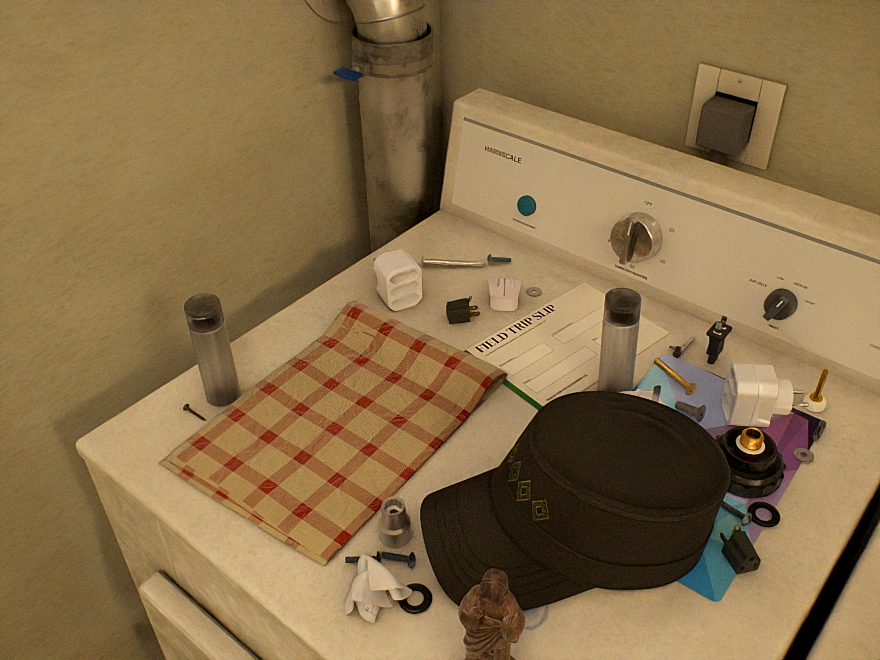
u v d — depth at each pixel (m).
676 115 1.161
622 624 0.730
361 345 1.012
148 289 1.108
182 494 0.848
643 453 0.737
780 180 1.110
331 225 1.340
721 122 1.074
